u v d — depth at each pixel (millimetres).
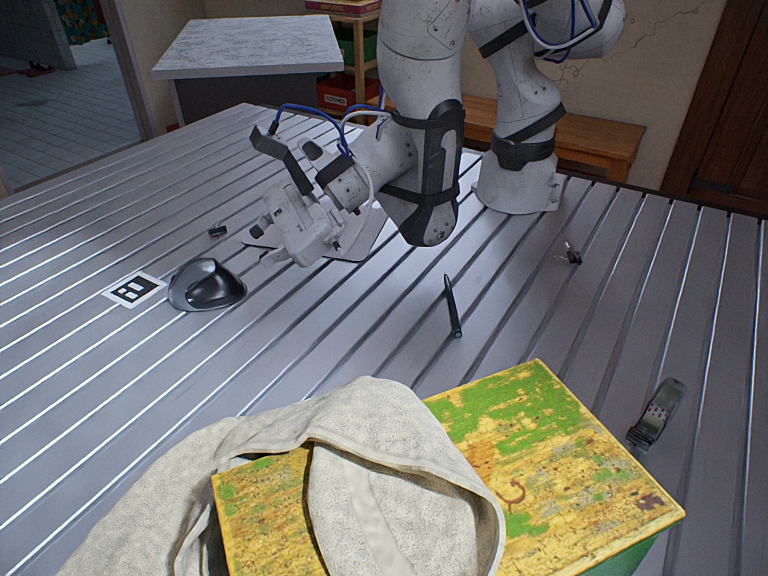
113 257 905
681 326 751
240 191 1101
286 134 1357
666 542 503
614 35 804
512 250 915
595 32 785
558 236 971
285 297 819
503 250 913
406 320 766
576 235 951
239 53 1732
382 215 1008
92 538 493
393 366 692
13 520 529
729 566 486
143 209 1041
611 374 694
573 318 767
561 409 435
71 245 937
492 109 2416
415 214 776
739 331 742
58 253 916
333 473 374
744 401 655
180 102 1645
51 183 1138
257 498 374
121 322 767
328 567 326
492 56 890
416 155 761
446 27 587
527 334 740
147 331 751
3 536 513
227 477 387
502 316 772
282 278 852
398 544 342
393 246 926
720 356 702
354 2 2460
